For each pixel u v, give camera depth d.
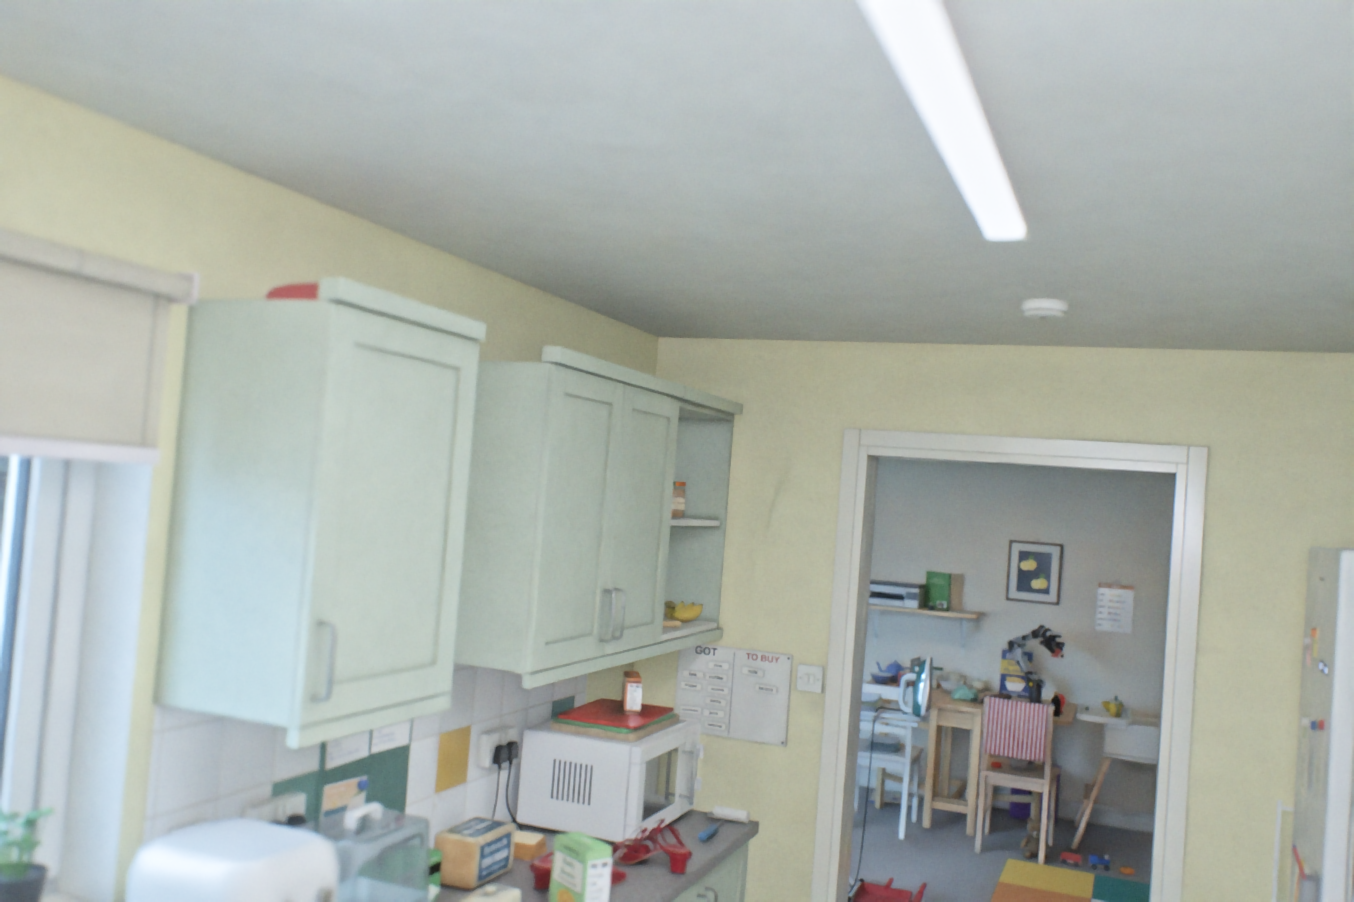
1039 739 6.412
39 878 1.893
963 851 6.534
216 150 2.071
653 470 3.337
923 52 1.273
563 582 2.855
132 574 2.048
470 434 2.409
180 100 1.796
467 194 2.253
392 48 1.508
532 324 3.270
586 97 1.641
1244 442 3.416
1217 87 1.429
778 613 3.893
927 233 2.286
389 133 1.887
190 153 2.086
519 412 2.756
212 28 1.486
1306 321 2.901
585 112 1.707
